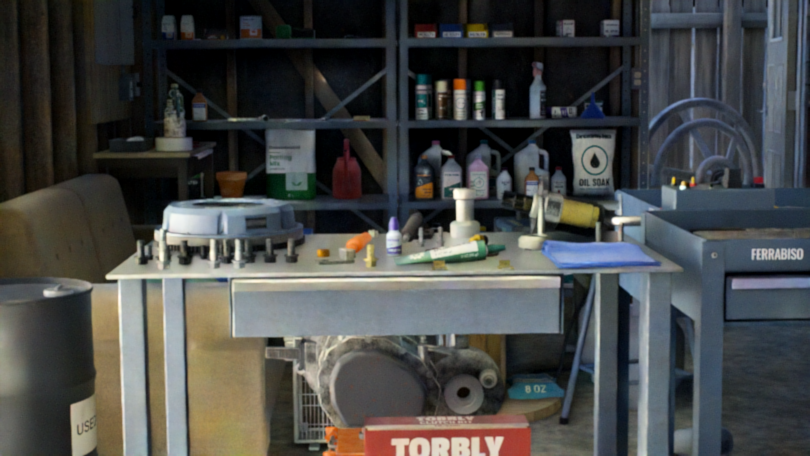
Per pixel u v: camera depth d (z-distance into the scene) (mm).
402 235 2368
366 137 6921
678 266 2049
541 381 4611
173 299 2463
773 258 2072
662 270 2029
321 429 4202
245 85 6872
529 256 2176
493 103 6414
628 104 6819
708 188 2598
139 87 6219
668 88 8061
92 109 5375
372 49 6869
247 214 2240
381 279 2010
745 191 2570
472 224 2432
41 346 3003
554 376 4900
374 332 2042
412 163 6944
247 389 3625
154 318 3564
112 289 3615
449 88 6618
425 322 2043
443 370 3025
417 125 6346
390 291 2036
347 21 6849
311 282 2006
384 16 6768
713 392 2093
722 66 7996
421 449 2410
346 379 2789
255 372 3620
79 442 3101
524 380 4626
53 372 3027
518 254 2202
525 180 6476
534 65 6385
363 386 2791
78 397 3092
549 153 6960
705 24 7967
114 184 4964
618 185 6901
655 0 7987
